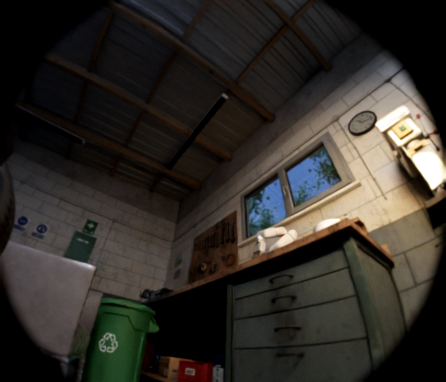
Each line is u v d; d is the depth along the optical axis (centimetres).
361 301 70.2
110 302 156.2
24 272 79.5
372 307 66.1
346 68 219.7
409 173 118.0
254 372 92.7
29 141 338.6
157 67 261.4
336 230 87.3
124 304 157.6
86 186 376.3
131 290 338.9
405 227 117.3
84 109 304.0
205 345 221.9
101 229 357.1
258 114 324.0
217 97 298.6
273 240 209.3
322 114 225.5
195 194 449.7
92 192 378.7
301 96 274.5
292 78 277.2
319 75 259.0
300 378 74.7
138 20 196.5
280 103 309.4
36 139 341.1
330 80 236.2
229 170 361.4
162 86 282.5
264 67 264.9
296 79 278.0
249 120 331.4
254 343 101.0
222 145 374.5
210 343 217.2
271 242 210.4
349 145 179.3
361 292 71.6
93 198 374.6
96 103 297.8
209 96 299.2
